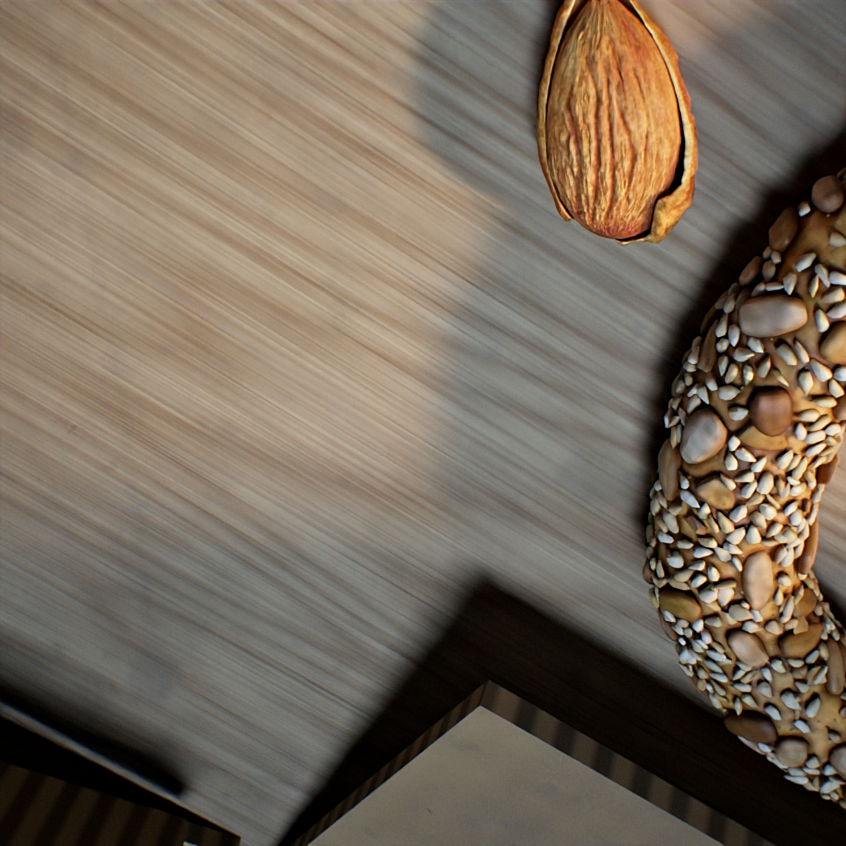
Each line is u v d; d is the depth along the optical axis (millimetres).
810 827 189
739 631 148
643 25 126
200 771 208
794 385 130
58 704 205
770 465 137
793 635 150
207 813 214
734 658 152
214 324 160
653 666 177
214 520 178
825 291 126
